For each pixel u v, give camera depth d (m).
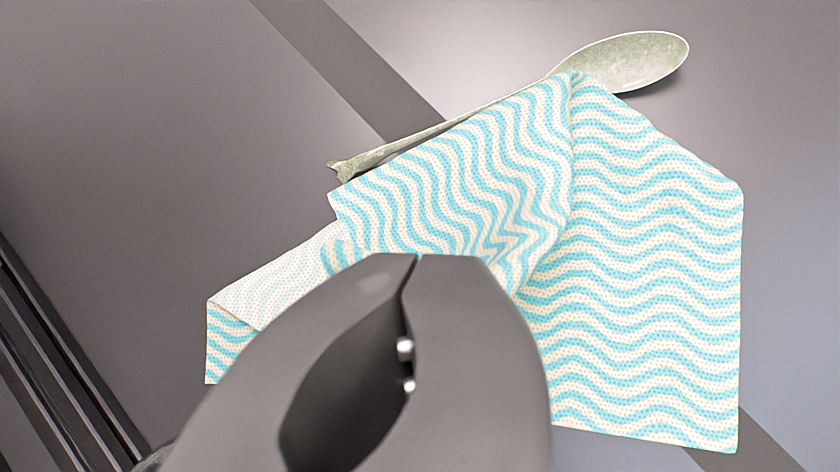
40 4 0.397
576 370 0.281
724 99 0.288
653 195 0.281
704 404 0.266
